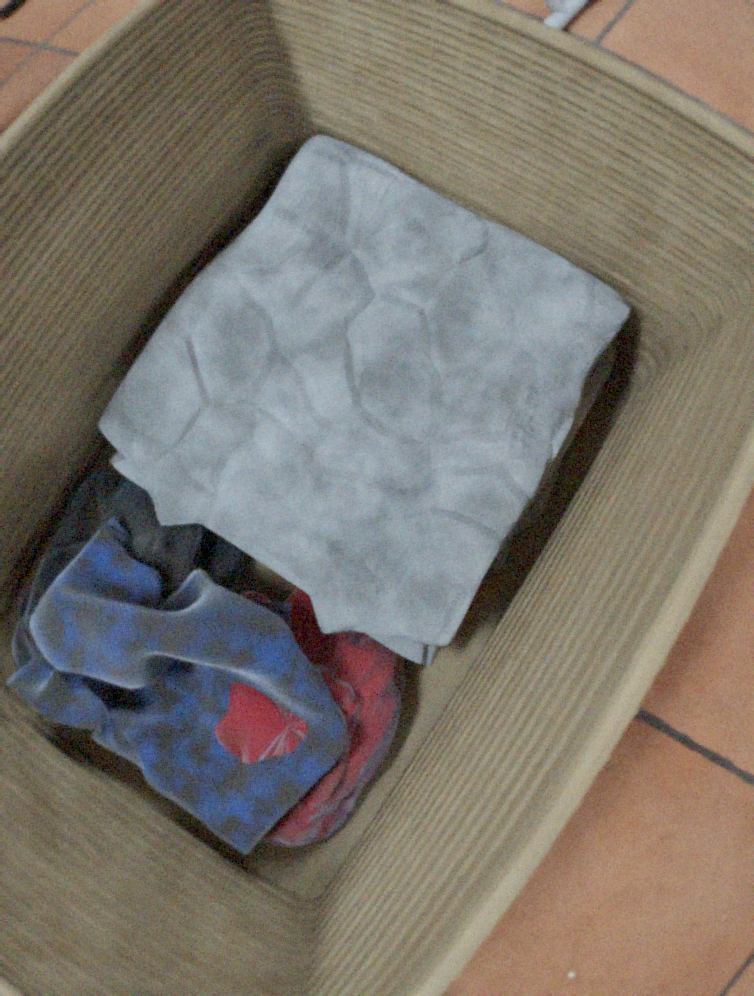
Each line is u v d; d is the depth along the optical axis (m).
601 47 0.664
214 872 0.486
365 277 0.518
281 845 0.521
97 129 0.365
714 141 0.324
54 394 0.478
